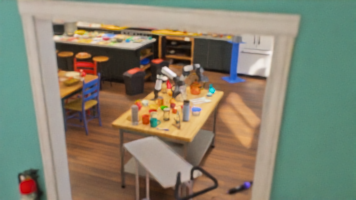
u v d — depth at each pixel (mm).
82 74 5431
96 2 1660
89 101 5235
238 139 5143
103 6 1634
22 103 2077
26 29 1851
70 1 1700
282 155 1602
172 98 3986
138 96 6807
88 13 1679
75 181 4009
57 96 2086
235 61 7833
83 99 4898
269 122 1553
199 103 4177
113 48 7327
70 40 7302
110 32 9210
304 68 1430
